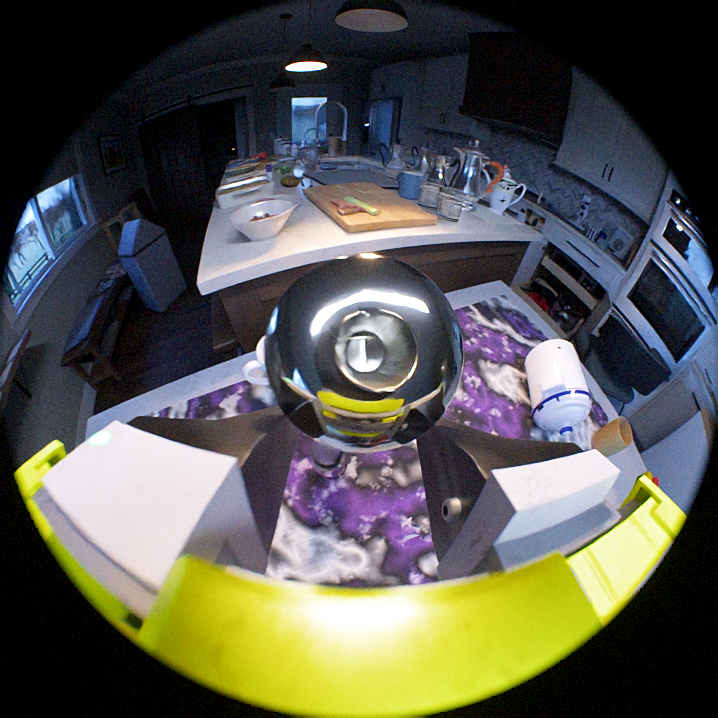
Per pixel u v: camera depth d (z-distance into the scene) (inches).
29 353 16.08
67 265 30.82
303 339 2.31
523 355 21.63
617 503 10.75
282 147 70.79
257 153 106.04
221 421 2.23
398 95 73.47
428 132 92.44
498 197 28.72
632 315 34.93
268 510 2.03
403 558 11.11
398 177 28.96
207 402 16.79
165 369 50.93
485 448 2.00
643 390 22.89
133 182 68.00
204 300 67.92
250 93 69.75
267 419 2.58
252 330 22.49
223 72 49.20
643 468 12.06
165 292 62.22
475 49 26.93
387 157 101.96
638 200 23.48
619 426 13.20
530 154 57.23
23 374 12.08
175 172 86.28
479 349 21.67
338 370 2.32
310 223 21.23
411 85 65.68
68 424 27.21
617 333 26.98
